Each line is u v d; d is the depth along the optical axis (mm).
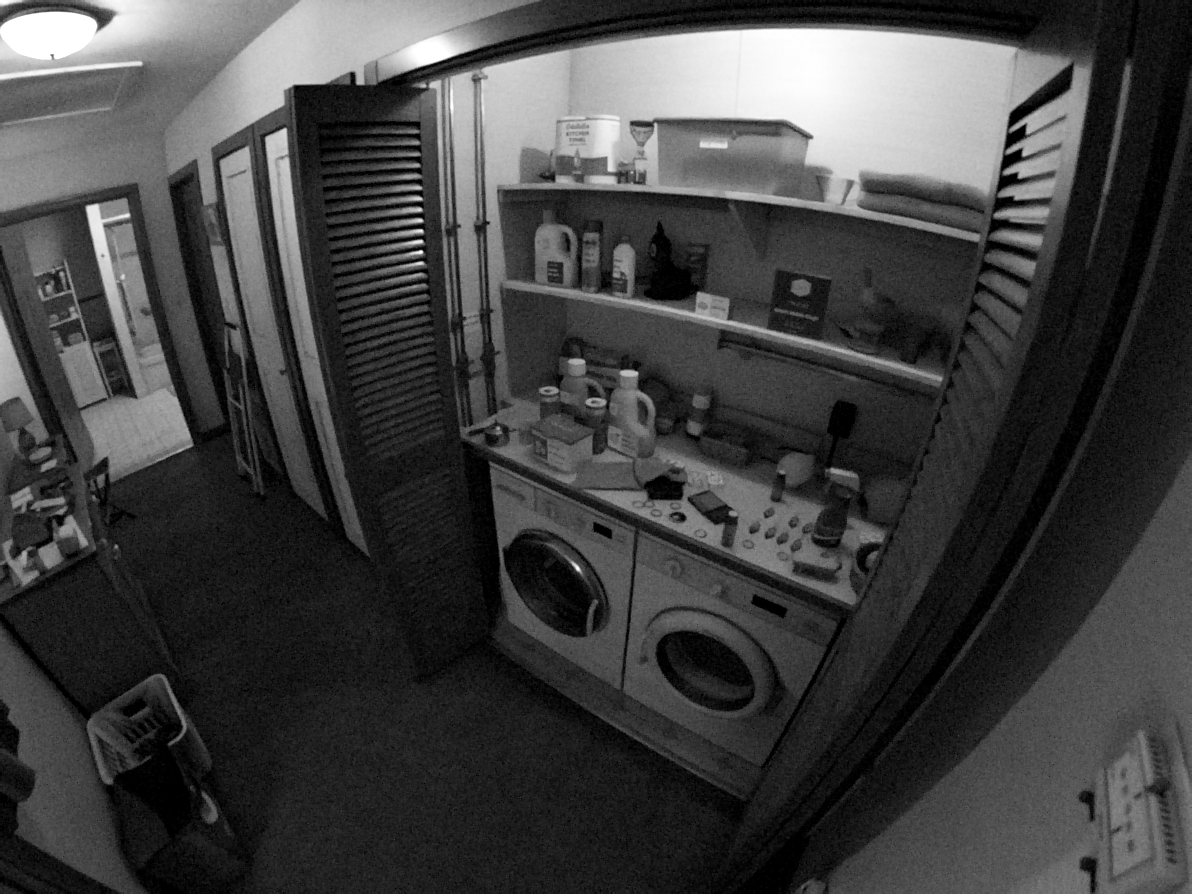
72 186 2001
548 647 2031
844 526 1217
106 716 1214
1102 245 274
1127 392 443
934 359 1210
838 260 1421
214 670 1725
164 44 1086
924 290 1299
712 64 1345
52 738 886
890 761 920
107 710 1218
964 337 608
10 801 491
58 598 1085
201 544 2404
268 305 2011
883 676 570
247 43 1318
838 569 1181
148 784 1086
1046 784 337
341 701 1709
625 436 1609
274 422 2613
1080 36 230
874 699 593
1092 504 477
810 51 1163
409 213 1141
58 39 675
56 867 544
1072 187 270
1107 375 483
